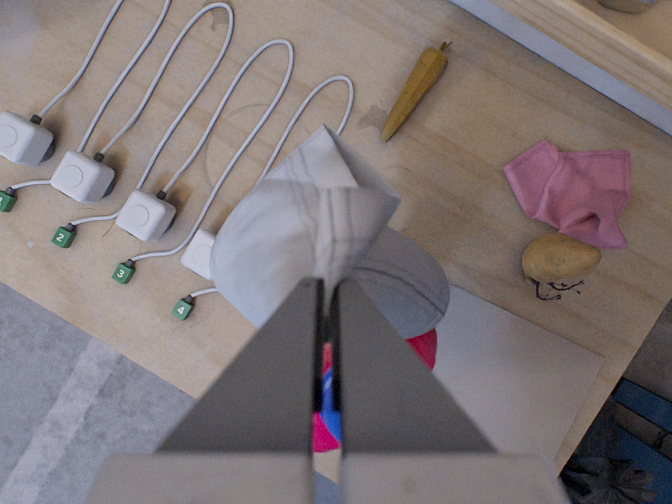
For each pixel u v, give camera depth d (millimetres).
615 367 573
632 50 238
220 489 60
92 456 1402
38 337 1392
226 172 567
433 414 76
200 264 517
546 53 554
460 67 565
